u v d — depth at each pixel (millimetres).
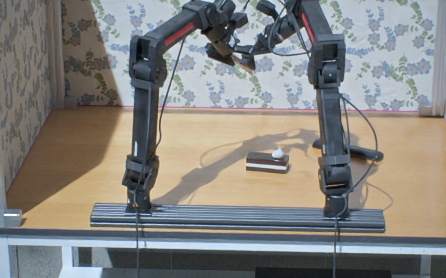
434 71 3932
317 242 3181
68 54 4006
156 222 3188
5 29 3338
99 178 3498
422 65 3966
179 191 3414
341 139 3161
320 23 3197
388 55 3959
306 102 4030
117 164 3596
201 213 3206
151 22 3954
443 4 3850
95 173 3532
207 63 3996
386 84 3995
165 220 3179
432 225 3213
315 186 3450
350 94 4013
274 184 3462
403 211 3294
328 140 3153
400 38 3937
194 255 4338
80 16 3957
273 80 4007
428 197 3382
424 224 3219
